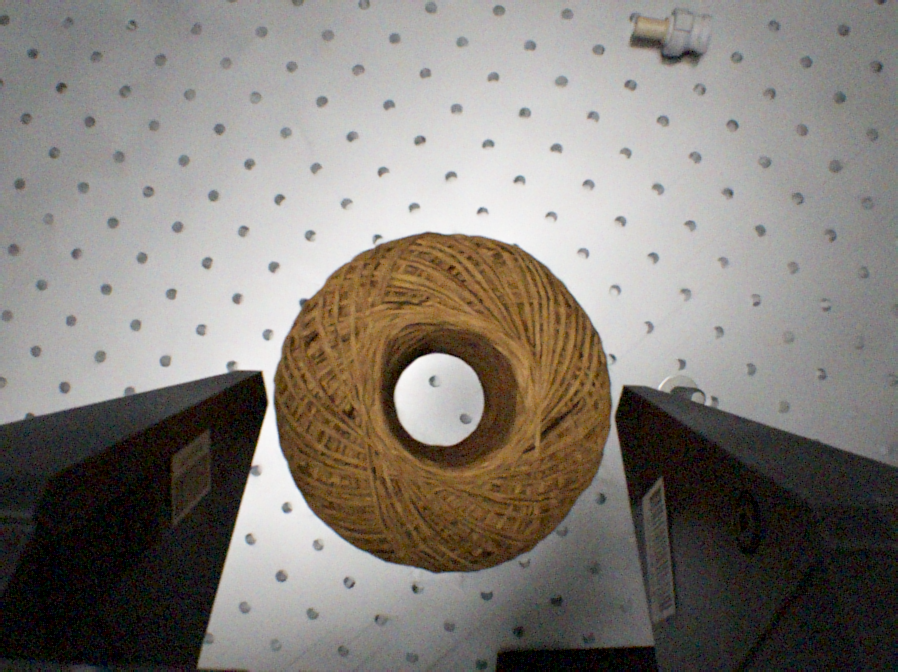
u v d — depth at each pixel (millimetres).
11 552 75
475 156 394
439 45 396
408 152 396
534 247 391
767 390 384
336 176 397
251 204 398
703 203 388
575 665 372
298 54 400
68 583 83
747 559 96
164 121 402
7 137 405
